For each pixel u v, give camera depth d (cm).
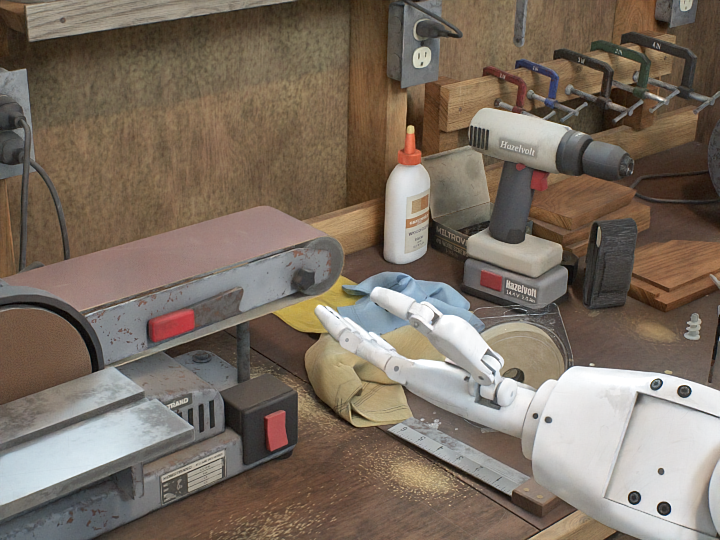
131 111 149.9
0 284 99.6
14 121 120.3
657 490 69.5
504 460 122.3
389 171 171.7
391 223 163.3
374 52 166.5
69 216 149.1
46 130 143.0
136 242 116.3
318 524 111.8
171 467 111.3
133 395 97.5
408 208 162.0
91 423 93.3
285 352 142.0
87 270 110.2
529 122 145.9
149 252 114.2
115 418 94.0
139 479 105.6
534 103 178.8
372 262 166.2
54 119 143.2
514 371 136.2
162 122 153.6
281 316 149.9
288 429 119.1
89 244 152.4
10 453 89.3
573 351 144.0
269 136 166.1
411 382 78.2
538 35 197.0
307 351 140.7
